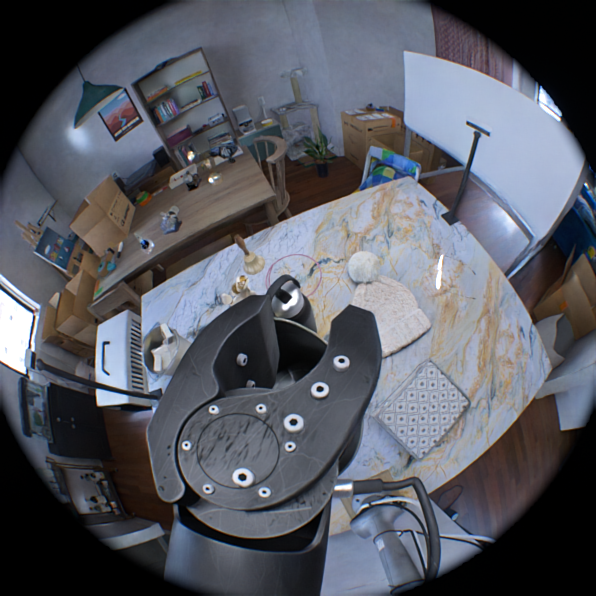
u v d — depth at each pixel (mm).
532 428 690
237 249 830
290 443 56
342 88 1583
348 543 515
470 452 363
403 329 539
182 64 1186
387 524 221
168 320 743
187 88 1490
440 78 625
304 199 2053
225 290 752
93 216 913
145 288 1800
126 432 1270
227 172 1223
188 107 1585
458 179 1893
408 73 800
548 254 1238
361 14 720
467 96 565
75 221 843
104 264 1024
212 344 94
